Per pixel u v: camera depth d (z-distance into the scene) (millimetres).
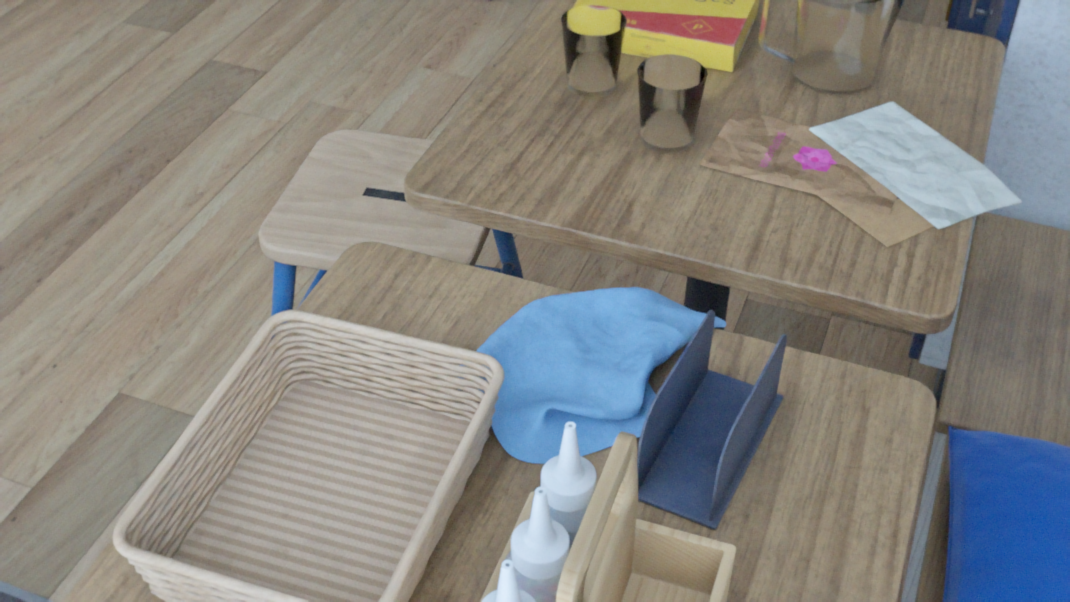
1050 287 1662
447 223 1778
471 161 1381
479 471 1036
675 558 919
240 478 1021
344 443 1051
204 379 2171
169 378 2172
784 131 1429
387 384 1079
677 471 1032
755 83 1512
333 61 3006
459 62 3005
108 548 972
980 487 1290
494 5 3229
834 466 1042
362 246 1265
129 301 2328
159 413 2107
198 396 2139
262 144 2731
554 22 1626
